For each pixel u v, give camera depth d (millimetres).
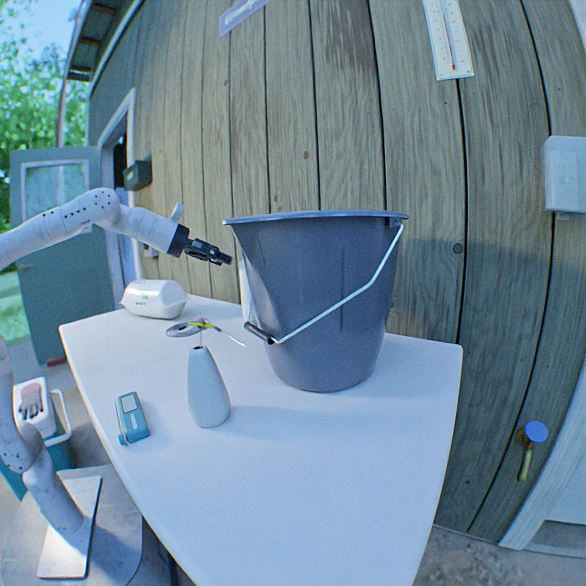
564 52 279
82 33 1782
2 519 450
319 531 186
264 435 316
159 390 412
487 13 348
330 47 599
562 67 295
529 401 481
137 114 1405
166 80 1129
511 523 508
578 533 425
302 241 314
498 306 506
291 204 797
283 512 207
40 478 357
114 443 276
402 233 614
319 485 237
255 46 747
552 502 422
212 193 1024
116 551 389
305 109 696
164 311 760
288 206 805
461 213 521
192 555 156
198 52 934
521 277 465
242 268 648
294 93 704
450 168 512
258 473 255
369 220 314
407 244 612
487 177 468
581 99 294
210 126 962
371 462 262
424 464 247
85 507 474
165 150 1216
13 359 1829
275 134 778
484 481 568
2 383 309
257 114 805
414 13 444
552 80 321
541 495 445
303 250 317
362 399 382
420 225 583
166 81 1130
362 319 356
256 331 402
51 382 1559
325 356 366
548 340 443
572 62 276
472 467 588
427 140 527
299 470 259
